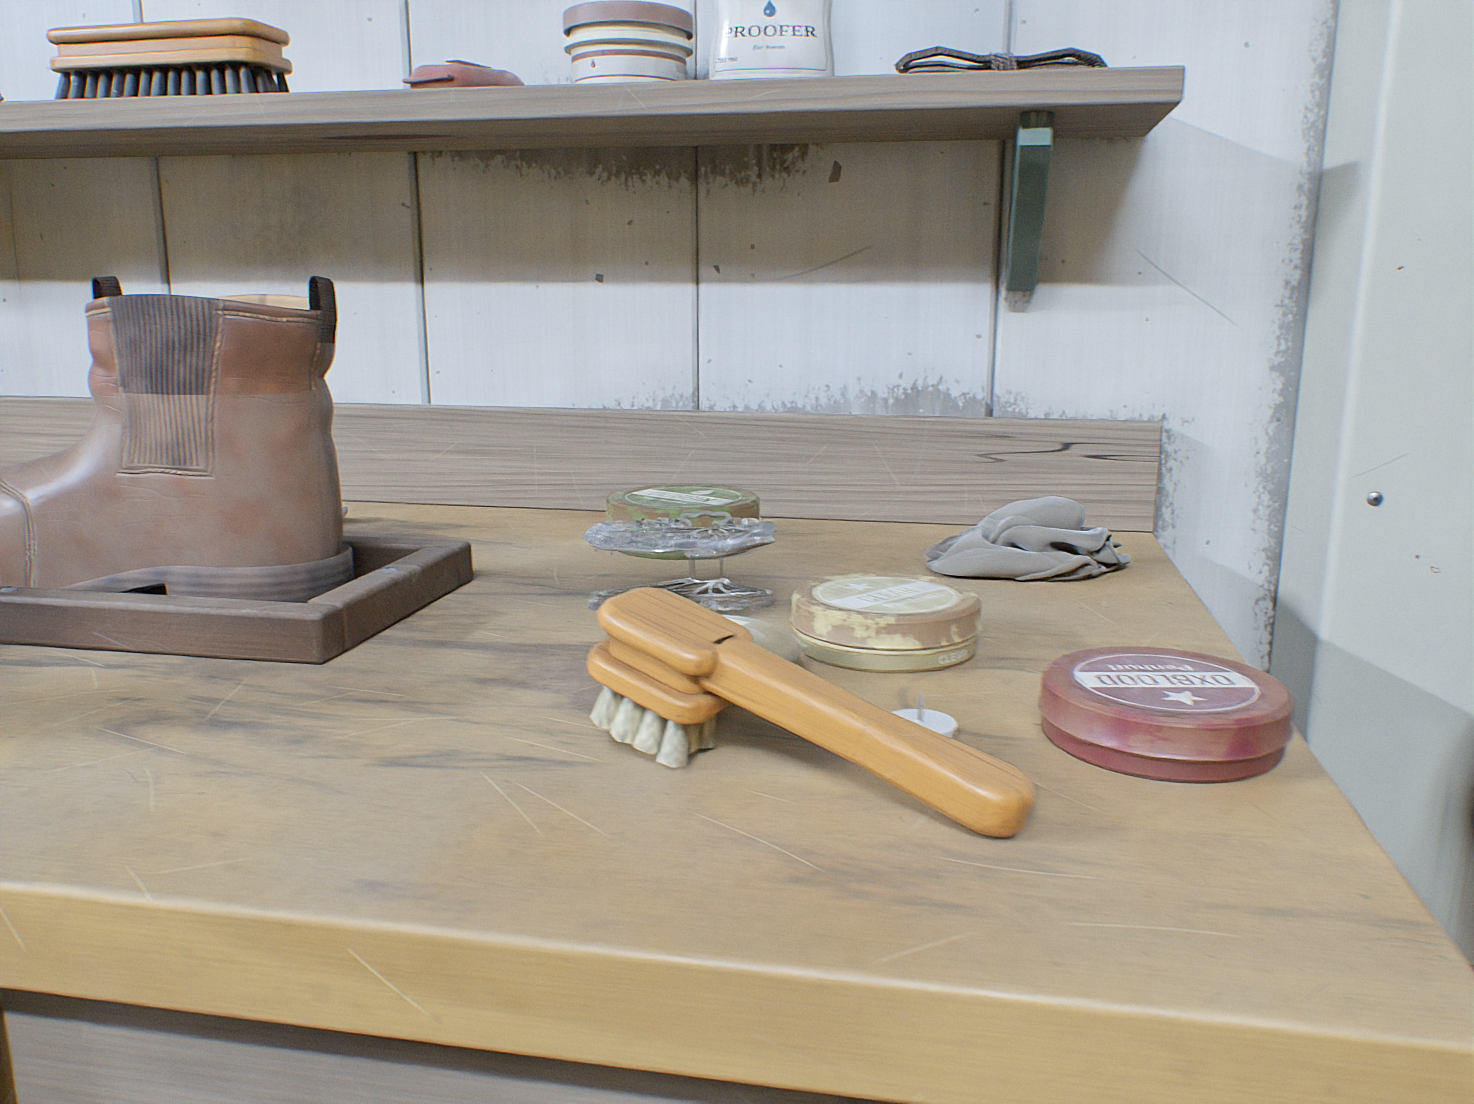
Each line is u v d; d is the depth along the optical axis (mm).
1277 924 279
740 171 761
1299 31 684
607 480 799
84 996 300
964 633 469
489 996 276
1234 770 357
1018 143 615
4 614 491
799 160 753
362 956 280
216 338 486
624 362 803
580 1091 315
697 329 793
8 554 522
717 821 332
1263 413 733
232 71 700
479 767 369
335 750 383
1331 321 657
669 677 360
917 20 722
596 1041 273
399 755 379
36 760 374
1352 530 638
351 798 346
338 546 543
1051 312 744
